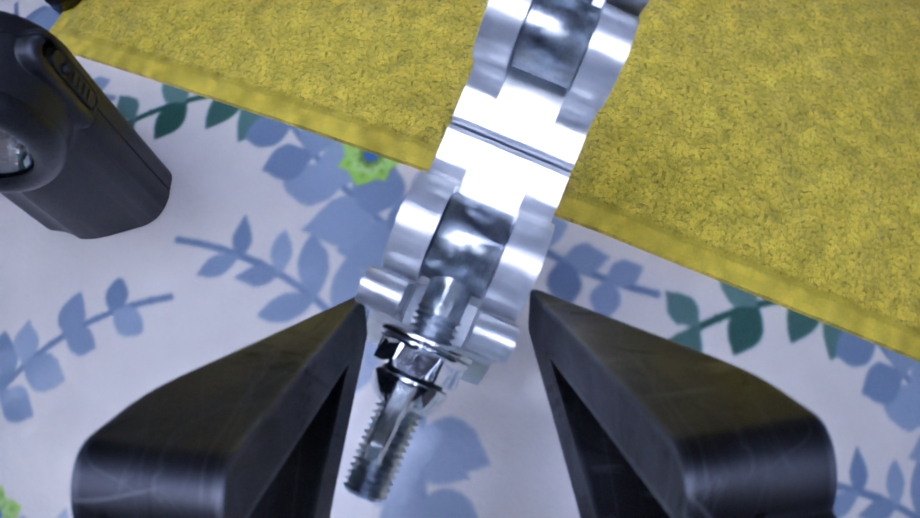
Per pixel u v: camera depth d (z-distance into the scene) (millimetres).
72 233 290
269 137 309
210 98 318
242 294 283
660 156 293
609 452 114
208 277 286
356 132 303
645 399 84
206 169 305
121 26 335
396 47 319
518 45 140
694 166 290
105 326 280
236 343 276
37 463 260
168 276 287
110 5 341
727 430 73
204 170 305
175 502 69
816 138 293
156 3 339
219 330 278
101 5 342
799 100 301
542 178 158
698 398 83
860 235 276
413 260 139
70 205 262
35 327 281
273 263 287
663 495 76
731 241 278
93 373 273
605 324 116
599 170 291
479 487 252
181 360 274
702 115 299
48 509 252
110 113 244
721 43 313
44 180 223
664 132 297
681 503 70
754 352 265
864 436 249
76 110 214
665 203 285
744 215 281
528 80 157
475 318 139
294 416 95
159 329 279
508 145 160
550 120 157
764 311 270
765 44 313
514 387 265
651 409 81
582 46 137
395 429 129
